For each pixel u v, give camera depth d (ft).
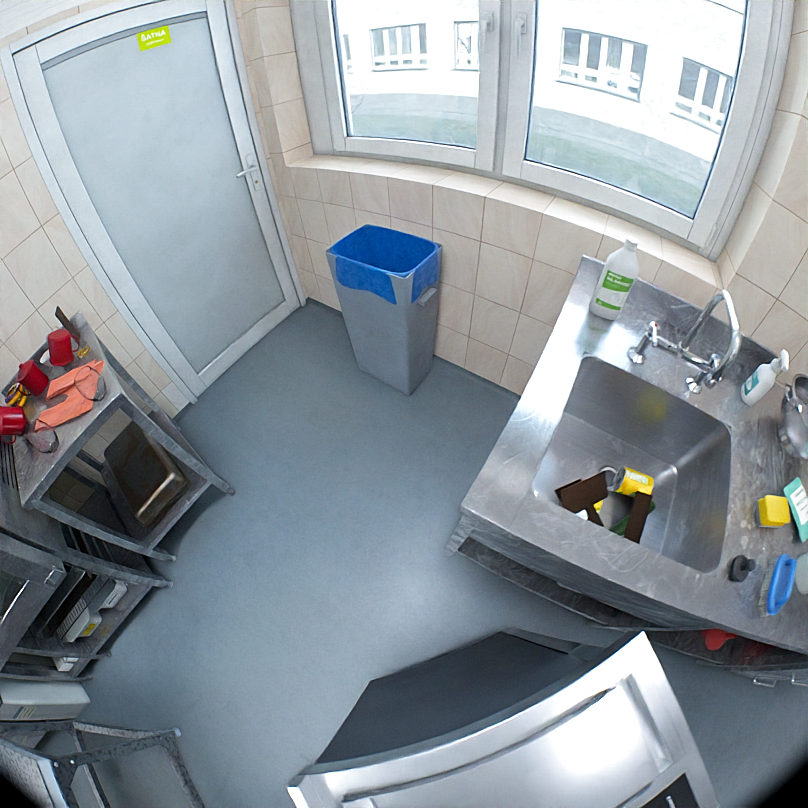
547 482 2.733
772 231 1.586
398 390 5.774
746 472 1.630
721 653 1.784
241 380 6.154
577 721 0.810
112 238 3.382
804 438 1.345
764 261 1.796
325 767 0.785
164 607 3.321
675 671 2.196
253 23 2.949
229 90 3.637
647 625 1.937
